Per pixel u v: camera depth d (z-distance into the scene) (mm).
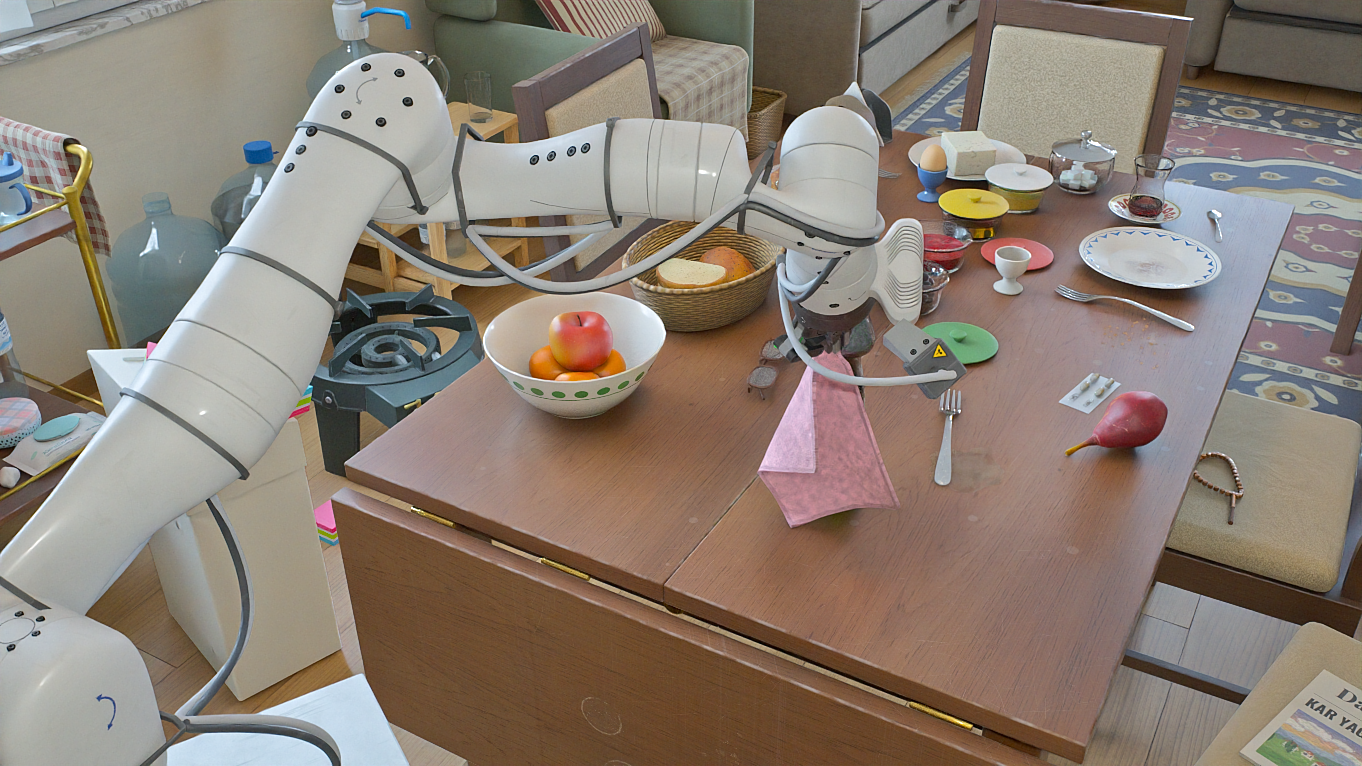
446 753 2065
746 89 3782
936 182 2041
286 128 3306
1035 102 2467
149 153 2953
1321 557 1739
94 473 747
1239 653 2252
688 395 1576
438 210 914
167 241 3066
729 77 3663
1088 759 2050
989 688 1157
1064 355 1655
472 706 1512
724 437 1498
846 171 864
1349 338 3087
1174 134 4357
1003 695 1150
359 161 830
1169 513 1374
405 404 2530
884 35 4423
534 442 1491
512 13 3589
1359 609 1726
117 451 749
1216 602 2365
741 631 1253
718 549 1325
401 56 870
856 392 1243
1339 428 2003
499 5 3536
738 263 1783
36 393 2528
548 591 1329
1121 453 1468
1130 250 1903
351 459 1463
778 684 1217
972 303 1775
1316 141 4300
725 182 866
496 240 3416
